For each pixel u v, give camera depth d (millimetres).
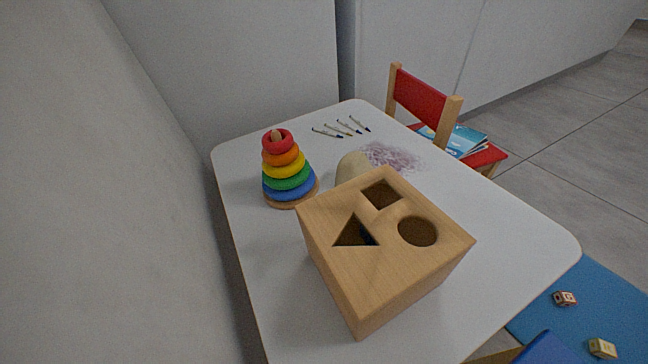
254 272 332
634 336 599
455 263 240
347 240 349
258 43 549
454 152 678
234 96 597
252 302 304
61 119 172
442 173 440
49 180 139
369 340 264
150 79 492
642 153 1056
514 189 972
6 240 103
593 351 574
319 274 323
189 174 456
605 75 1601
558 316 643
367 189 312
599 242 784
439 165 456
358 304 188
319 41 615
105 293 142
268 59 581
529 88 1489
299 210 261
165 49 474
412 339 262
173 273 230
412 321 274
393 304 209
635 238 784
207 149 650
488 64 1097
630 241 778
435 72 943
